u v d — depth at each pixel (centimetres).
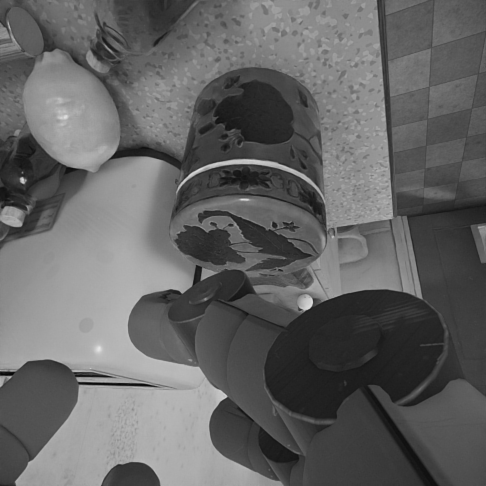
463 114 129.9
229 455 8.3
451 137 140.1
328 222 39.5
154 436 73.9
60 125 21.3
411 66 114.6
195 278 29.8
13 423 6.3
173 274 27.4
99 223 26.5
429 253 176.6
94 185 29.0
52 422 6.9
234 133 20.2
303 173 19.9
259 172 18.6
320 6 19.6
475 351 149.8
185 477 81.9
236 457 8.1
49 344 23.1
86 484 56.6
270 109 21.2
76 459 55.6
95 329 22.7
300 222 19.1
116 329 23.0
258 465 7.5
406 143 144.7
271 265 24.1
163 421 77.4
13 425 6.3
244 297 5.7
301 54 22.2
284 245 21.5
